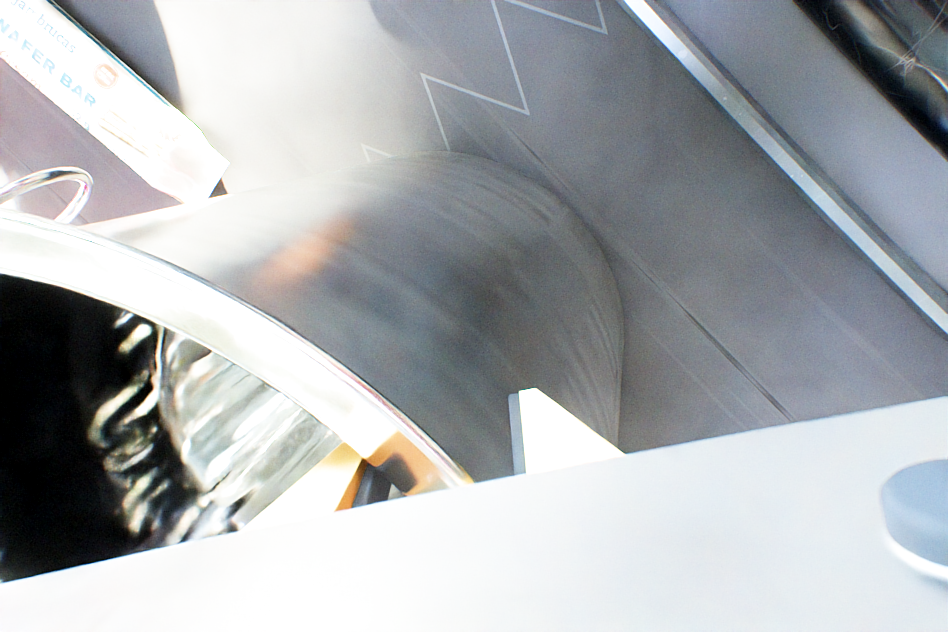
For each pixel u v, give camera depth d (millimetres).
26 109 379
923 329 293
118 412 284
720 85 260
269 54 331
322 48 323
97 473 277
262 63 334
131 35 348
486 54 304
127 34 348
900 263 264
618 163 303
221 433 327
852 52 254
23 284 210
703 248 305
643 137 297
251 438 339
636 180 304
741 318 311
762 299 306
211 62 341
